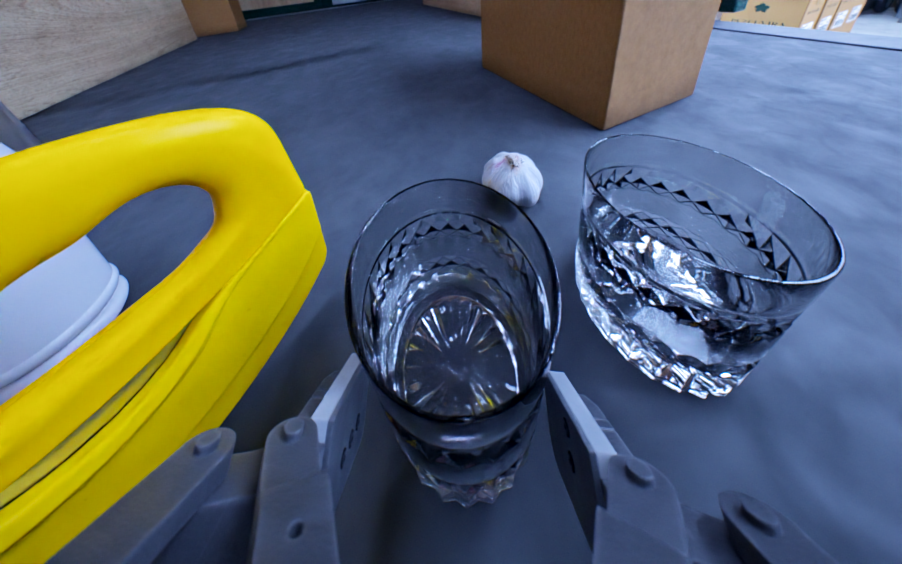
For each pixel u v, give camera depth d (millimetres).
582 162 269
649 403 123
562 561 93
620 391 127
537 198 213
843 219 191
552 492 105
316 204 254
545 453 113
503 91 436
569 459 73
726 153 261
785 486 101
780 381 125
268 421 130
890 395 118
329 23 1354
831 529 93
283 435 63
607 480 61
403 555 97
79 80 678
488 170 232
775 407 118
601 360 138
